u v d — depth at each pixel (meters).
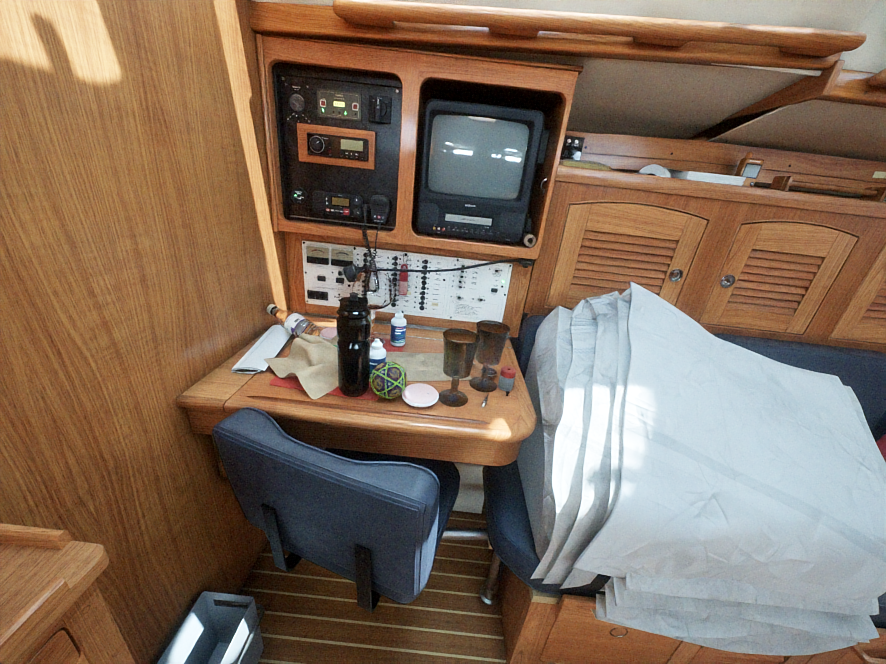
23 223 0.440
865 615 0.709
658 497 0.601
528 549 0.846
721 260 1.100
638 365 0.777
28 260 0.449
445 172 1.011
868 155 1.172
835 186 1.109
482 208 1.037
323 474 0.584
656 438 0.662
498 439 0.738
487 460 0.790
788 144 1.158
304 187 1.064
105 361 0.569
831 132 1.043
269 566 1.173
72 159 0.487
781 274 1.112
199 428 0.788
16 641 0.314
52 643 0.364
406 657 0.986
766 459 0.666
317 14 0.823
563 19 0.745
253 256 0.964
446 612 1.102
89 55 0.494
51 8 0.443
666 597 0.686
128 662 0.467
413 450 0.788
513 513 0.936
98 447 0.573
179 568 0.803
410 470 0.595
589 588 0.823
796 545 0.598
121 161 0.558
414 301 1.198
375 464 0.610
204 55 0.706
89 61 0.495
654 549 0.613
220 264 0.829
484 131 0.962
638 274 1.131
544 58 0.882
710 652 0.904
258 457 0.625
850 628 0.688
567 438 0.664
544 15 0.744
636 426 0.675
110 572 0.622
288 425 0.774
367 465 0.602
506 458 0.794
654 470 0.624
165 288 0.674
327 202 1.063
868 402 1.172
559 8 0.791
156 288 0.653
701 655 0.911
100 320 0.553
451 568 1.231
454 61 0.878
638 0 0.771
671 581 0.646
